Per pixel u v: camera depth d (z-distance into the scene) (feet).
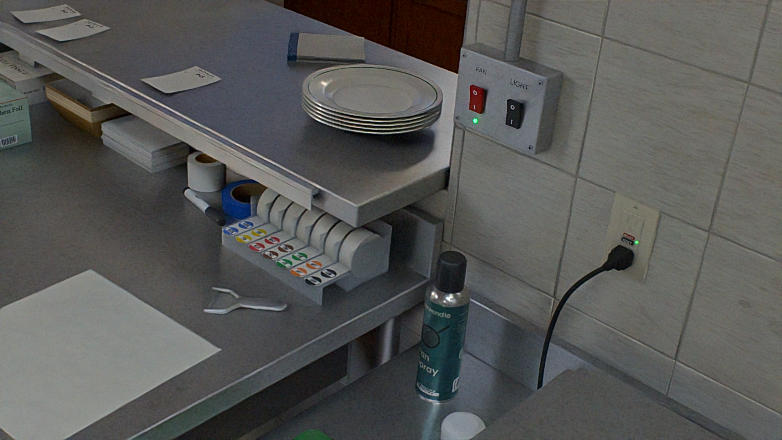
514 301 5.049
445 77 6.234
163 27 6.668
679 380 4.497
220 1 7.272
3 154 6.178
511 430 3.586
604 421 3.670
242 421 4.953
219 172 5.920
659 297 4.433
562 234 4.701
